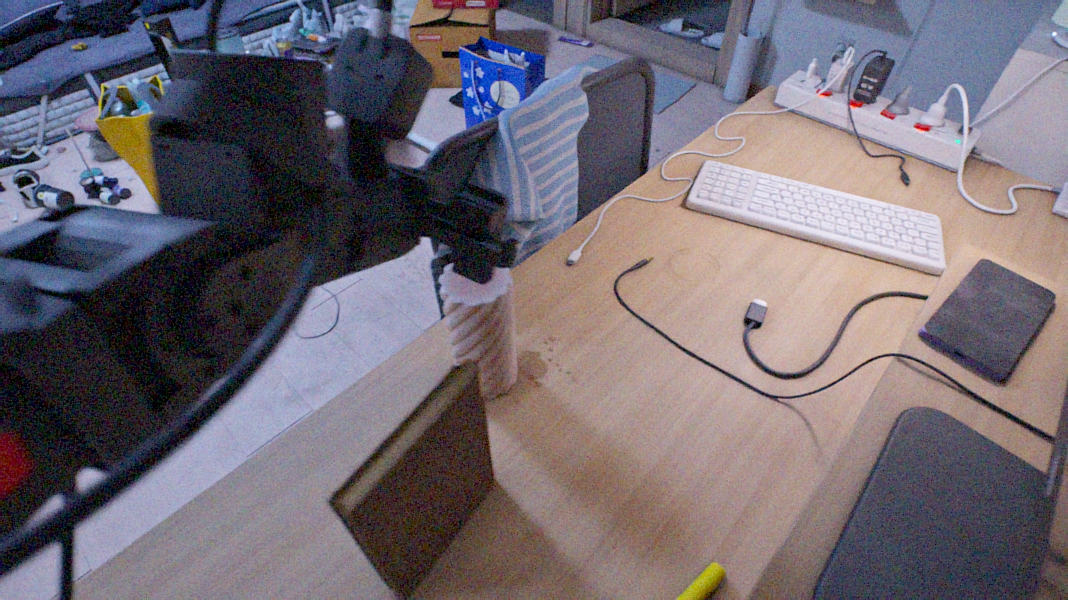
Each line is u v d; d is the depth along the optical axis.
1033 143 0.875
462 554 0.475
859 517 0.377
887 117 0.900
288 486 0.518
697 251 0.742
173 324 0.179
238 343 0.201
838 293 0.686
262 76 0.214
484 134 0.655
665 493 0.511
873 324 0.651
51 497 0.150
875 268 0.717
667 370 0.607
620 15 3.275
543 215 0.706
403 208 0.313
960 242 0.752
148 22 2.106
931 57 1.993
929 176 0.862
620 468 0.529
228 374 0.142
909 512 0.379
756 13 2.349
